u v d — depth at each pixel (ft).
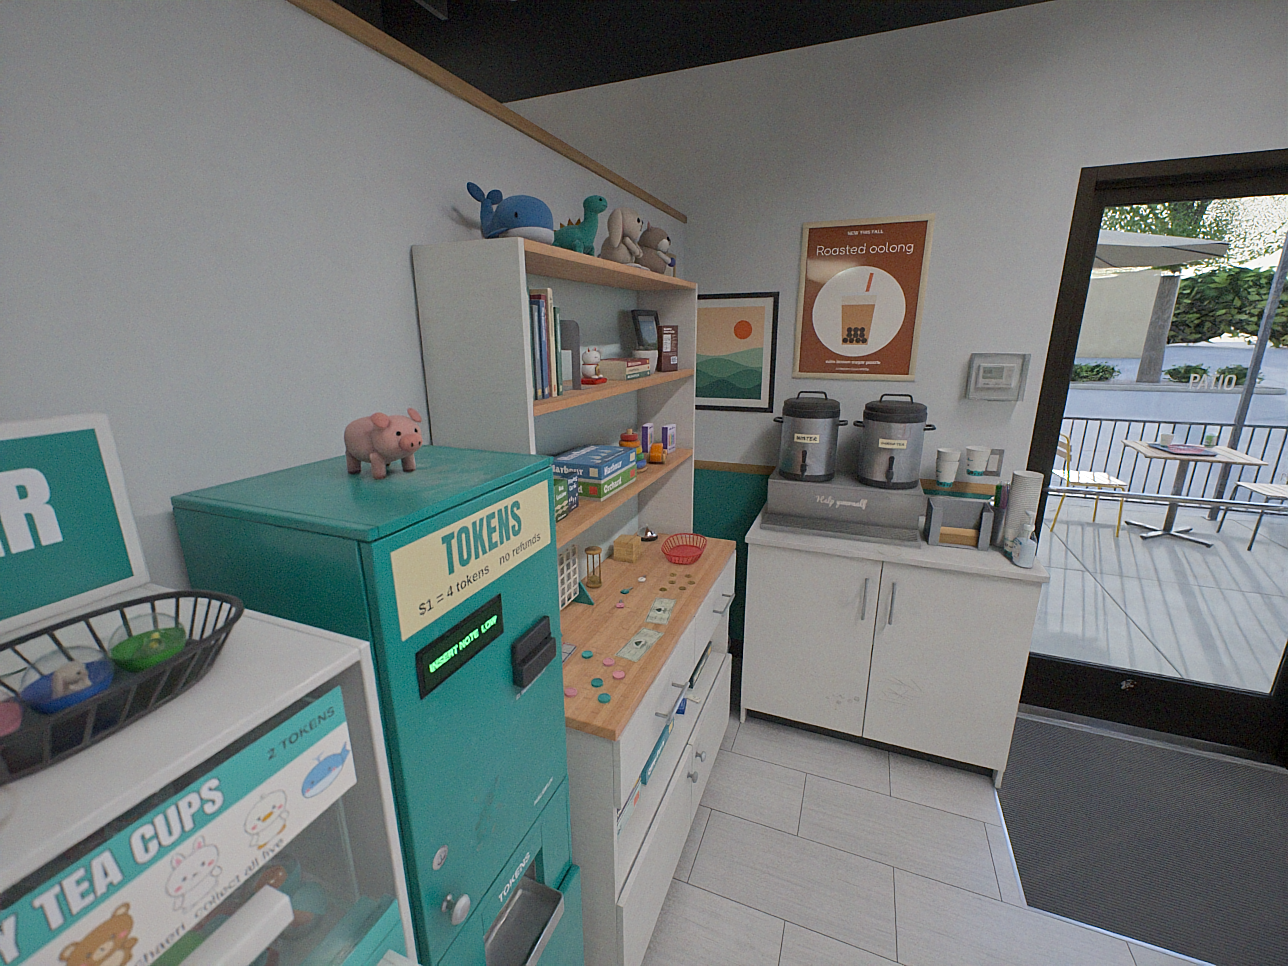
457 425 3.665
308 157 2.824
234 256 2.543
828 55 7.106
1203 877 5.782
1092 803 6.689
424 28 9.092
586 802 4.072
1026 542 6.226
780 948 5.148
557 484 4.247
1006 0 6.340
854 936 5.243
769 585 7.342
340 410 3.135
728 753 7.513
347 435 2.555
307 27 2.757
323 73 2.856
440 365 3.597
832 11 6.977
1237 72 5.801
